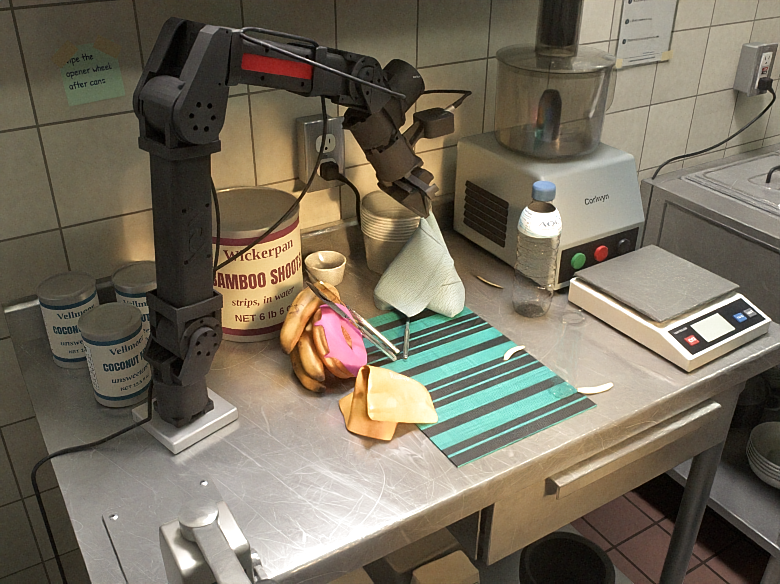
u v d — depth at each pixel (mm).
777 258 1476
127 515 812
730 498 1799
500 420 956
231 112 1147
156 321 892
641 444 994
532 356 1077
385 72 1002
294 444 919
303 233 1284
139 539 784
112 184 1099
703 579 1839
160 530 651
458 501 853
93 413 966
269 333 1108
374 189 1348
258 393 1004
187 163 798
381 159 1031
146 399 991
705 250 1618
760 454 1790
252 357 1075
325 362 989
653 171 1735
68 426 944
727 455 1928
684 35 1596
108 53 1018
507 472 883
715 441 1164
